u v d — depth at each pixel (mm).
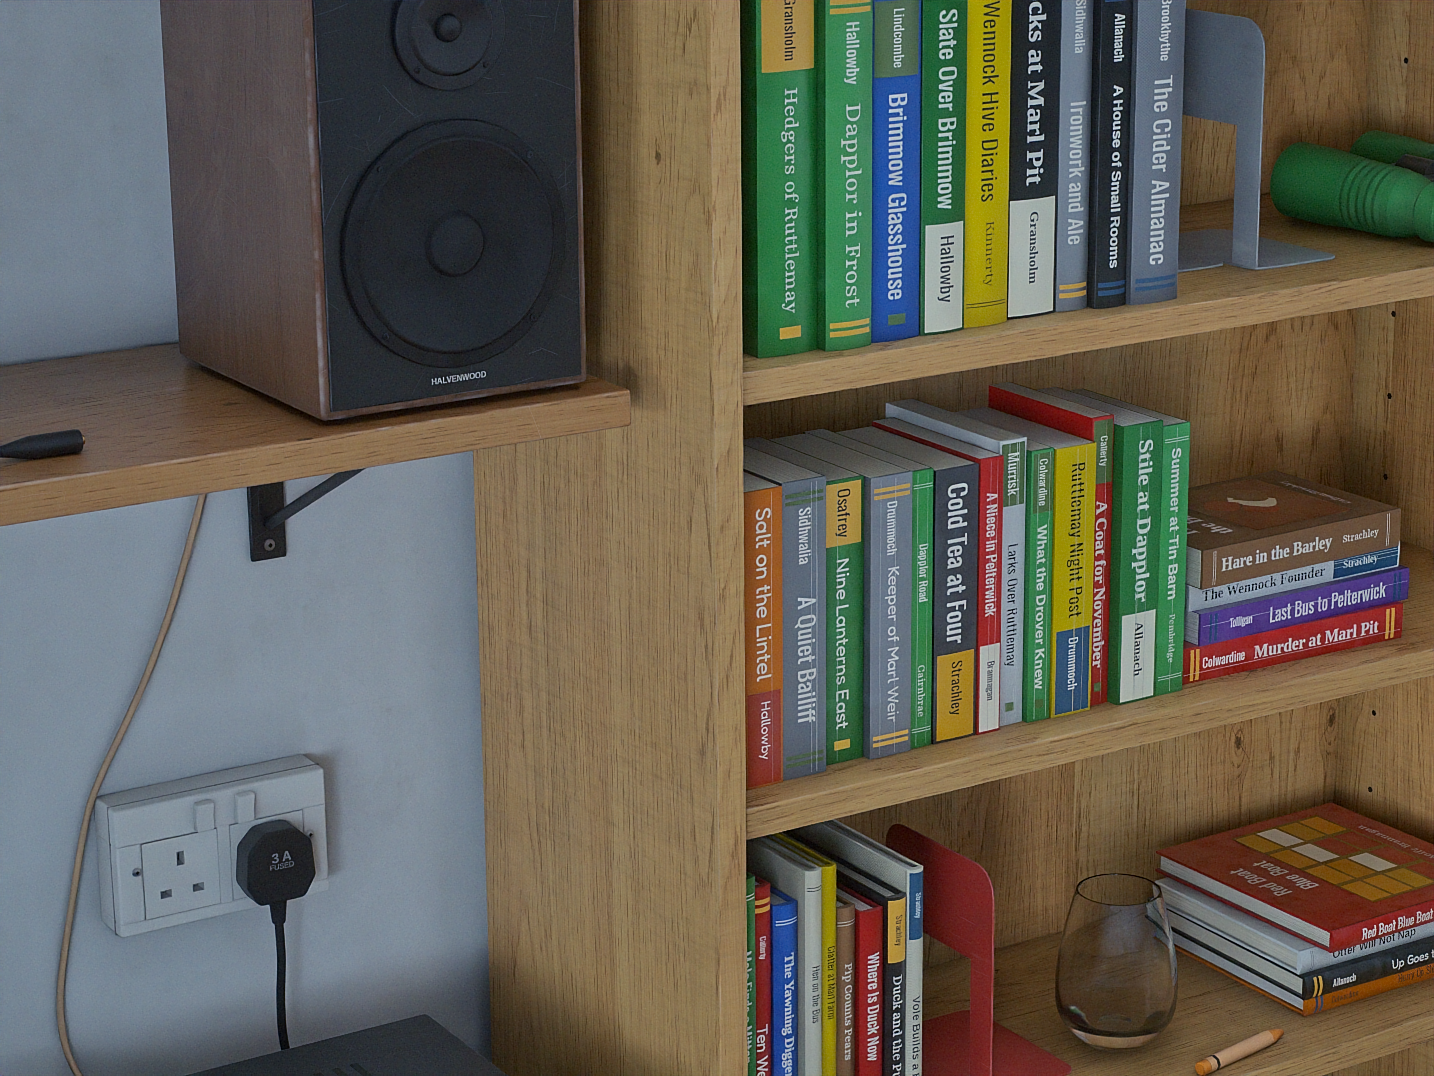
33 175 1967
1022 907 2477
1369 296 2150
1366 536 2247
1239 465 2490
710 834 1959
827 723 2038
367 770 2188
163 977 2141
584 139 1958
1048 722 2120
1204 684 2190
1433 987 2394
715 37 1821
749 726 1994
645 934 2049
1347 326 2517
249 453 1774
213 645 2105
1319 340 2504
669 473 1934
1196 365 2444
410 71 1783
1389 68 2447
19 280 1977
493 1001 2252
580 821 2100
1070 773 2471
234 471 1772
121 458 1755
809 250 1933
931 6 1934
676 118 1864
